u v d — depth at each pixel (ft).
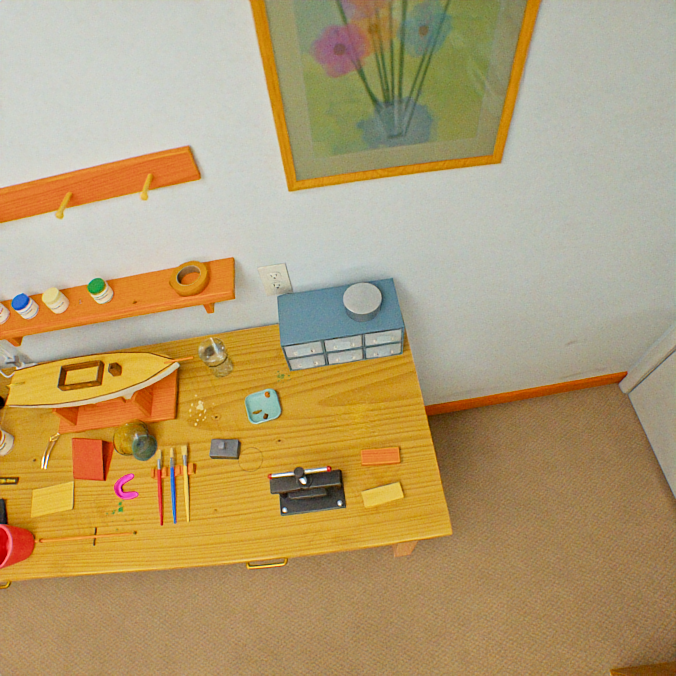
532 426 6.421
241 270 3.664
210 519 3.395
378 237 3.514
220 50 2.199
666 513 5.567
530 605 5.249
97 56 2.138
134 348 4.299
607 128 2.814
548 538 5.620
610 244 3.849
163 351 4.241
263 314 4.206
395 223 3.404
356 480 3.433
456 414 6.663
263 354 4.100
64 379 3.532
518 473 6.107
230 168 2.830
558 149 2.934
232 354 4.137
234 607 5.635
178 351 4.222
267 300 4.036
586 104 2.653
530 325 4.907
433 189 3.154
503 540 5.686
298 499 3.368
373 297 3.565
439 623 5.280
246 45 2.194
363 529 3.240
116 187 2.764
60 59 2.124
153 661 5.378
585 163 3.053
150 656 5.411
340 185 3.047
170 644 5.466
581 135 2.848
